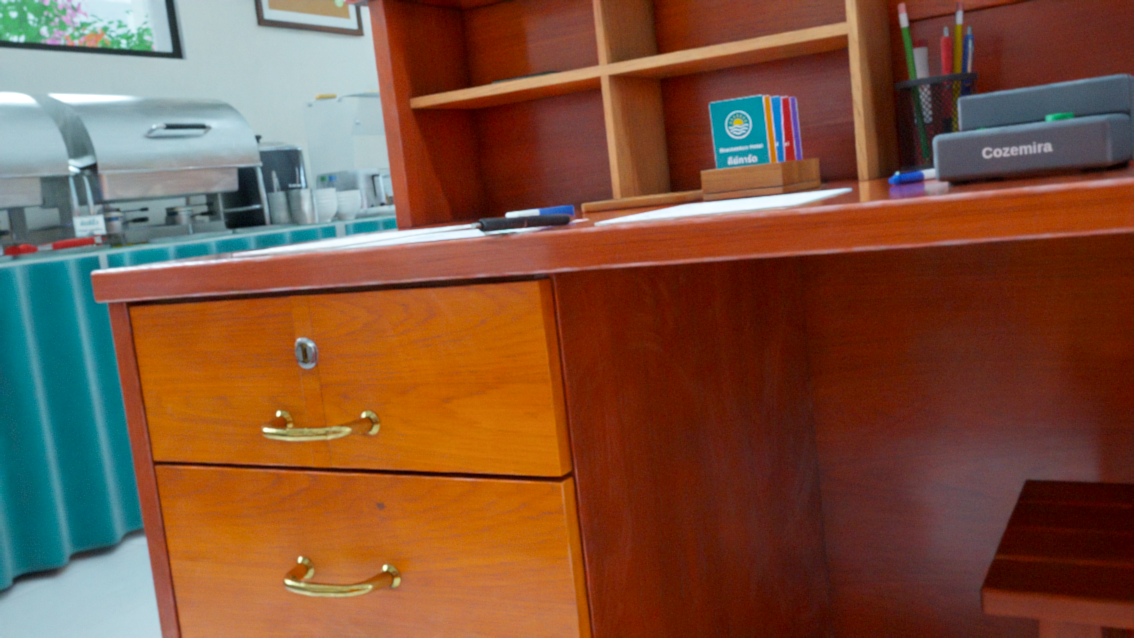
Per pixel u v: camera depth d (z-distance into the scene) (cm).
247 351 94.9
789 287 129.4
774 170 100.0
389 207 403.9
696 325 104.1
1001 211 61.9
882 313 129.8
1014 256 121.6
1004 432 125.2
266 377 94.3
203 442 99.5
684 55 121.0
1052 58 116.7
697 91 136.7
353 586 88.2
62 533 260.1
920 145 111.5
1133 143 75.8
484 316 82.0
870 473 133.7
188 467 101.1
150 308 100.1
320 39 459.7
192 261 99.3
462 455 85.1
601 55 126.0
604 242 74.6
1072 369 120.6
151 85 383.1
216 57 409.5
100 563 266.8
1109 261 117.1
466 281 84.7
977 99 79.0
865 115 113.3
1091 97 74.8
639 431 92.3
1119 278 116.9
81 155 302.6
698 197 110.7
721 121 102.4
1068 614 80.2
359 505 91.3
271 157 379.3
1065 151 69.9
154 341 100.6
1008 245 121.8
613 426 88.2
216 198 360.5
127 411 103.7
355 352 88.8
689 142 138.3
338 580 93.9
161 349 100.3
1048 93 76.3
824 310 133.2
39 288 262.3
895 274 128.3
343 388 90.1
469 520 85.8
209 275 94.0
